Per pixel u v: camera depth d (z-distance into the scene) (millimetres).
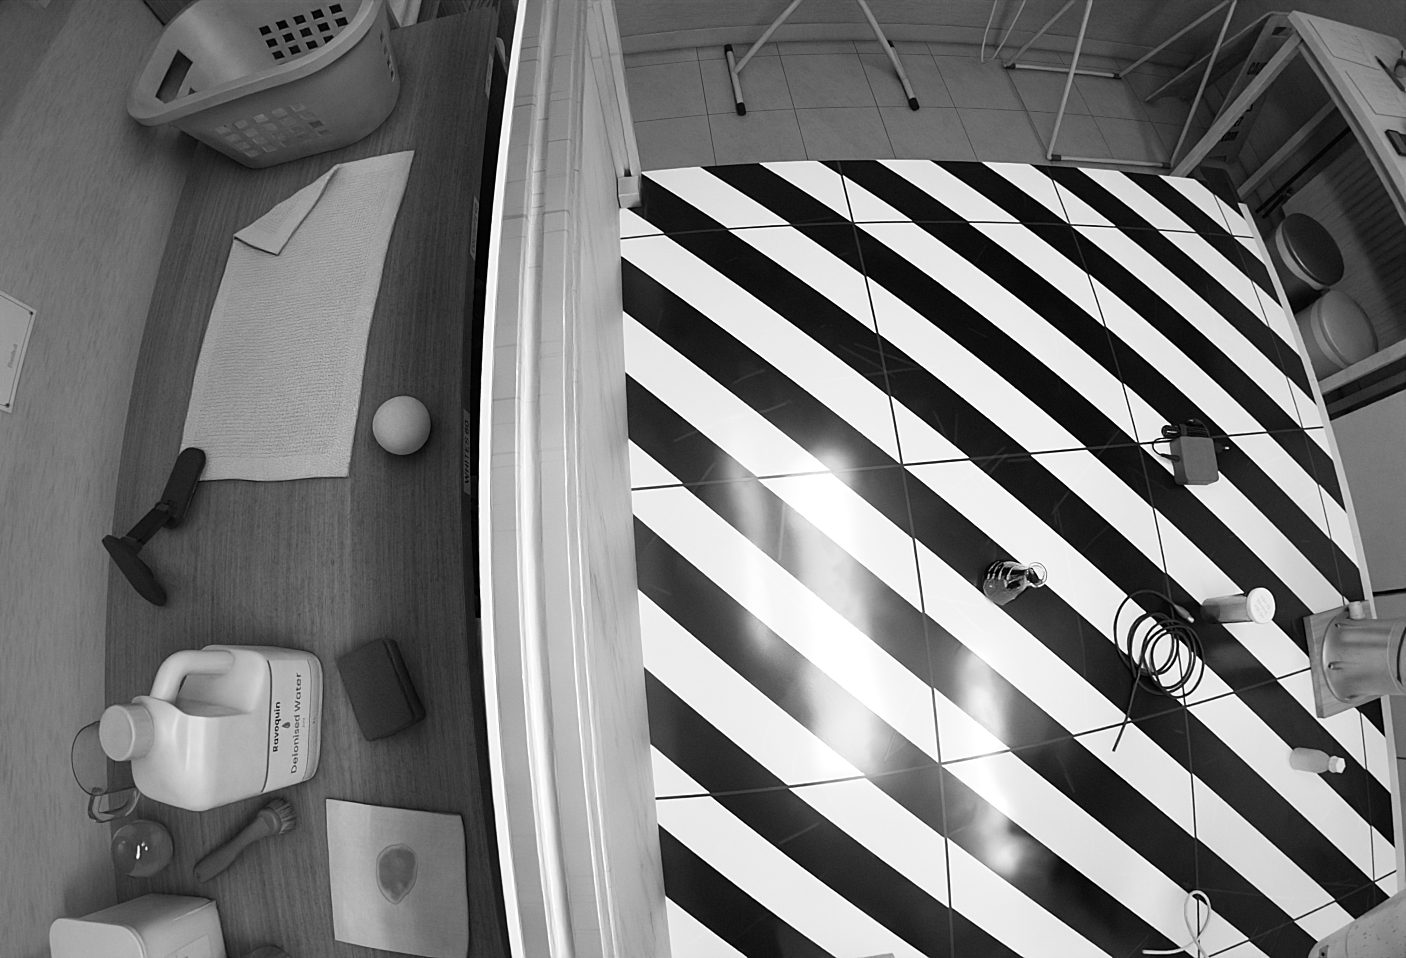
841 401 896
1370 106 995
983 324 928
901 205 985
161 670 422
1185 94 1927
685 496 862
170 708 406
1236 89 1588
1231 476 863
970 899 718
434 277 731
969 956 696
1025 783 757
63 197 585
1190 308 942
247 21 711
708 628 818
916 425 886
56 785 512
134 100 599
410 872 550
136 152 711
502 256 320
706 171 1003
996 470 868
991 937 702
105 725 365
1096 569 830
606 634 560
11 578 506
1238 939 674
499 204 330
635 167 940
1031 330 926
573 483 298
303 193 759
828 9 1876
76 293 621
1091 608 816
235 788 446
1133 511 851
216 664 481
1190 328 932
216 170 801
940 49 2007
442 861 555
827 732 782
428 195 766
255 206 776
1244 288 956
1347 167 1396
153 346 720
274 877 549
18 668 496
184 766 403
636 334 924
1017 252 964
